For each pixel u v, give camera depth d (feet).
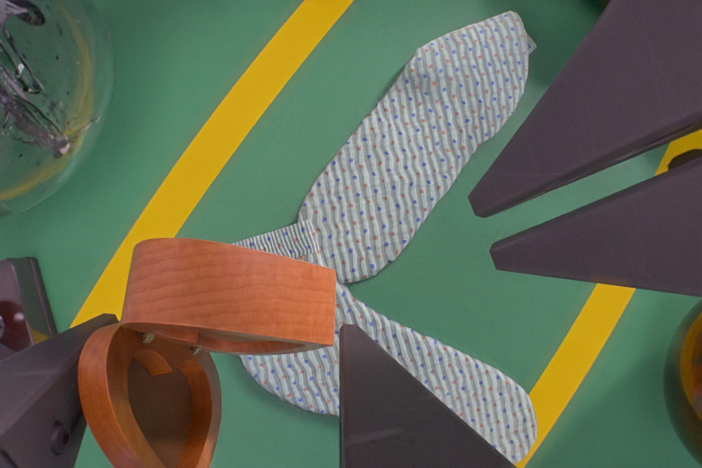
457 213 0.815
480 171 0.821
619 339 0.801
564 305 0.805
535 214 0.816
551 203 0.818
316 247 0.779
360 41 0.836
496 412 0.772
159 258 0.273
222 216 0.810
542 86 0.835
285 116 0.824
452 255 0.809
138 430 0.264
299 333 0.298
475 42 0.785
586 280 0.180
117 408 0.251
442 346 0.782
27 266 0.761
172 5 0.839
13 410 0.200
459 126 0.806
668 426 0.789
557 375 0.795
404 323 0.800
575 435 0.787
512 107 0.812
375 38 0.837
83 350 0.264
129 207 0.809
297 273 0.310
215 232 0.807
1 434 0.186
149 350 0.306
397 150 0.804
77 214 0.807
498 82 0.801
